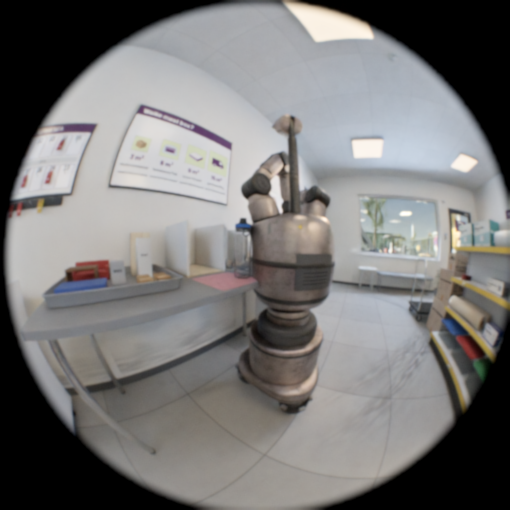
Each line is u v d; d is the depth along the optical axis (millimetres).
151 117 498
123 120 359
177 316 892
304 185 2737
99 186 405
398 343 900
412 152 1214
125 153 467
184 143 768
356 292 2669
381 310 1706
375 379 614
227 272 751
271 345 577
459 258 539
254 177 567
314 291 510
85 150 242
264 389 553
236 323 1402
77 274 271
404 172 1927
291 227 491
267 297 553
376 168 2273
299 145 2171
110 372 368
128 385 468
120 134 393
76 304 157
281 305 531
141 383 543
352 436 256
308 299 512
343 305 2089
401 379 489
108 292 244
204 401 578
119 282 376
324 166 2811
